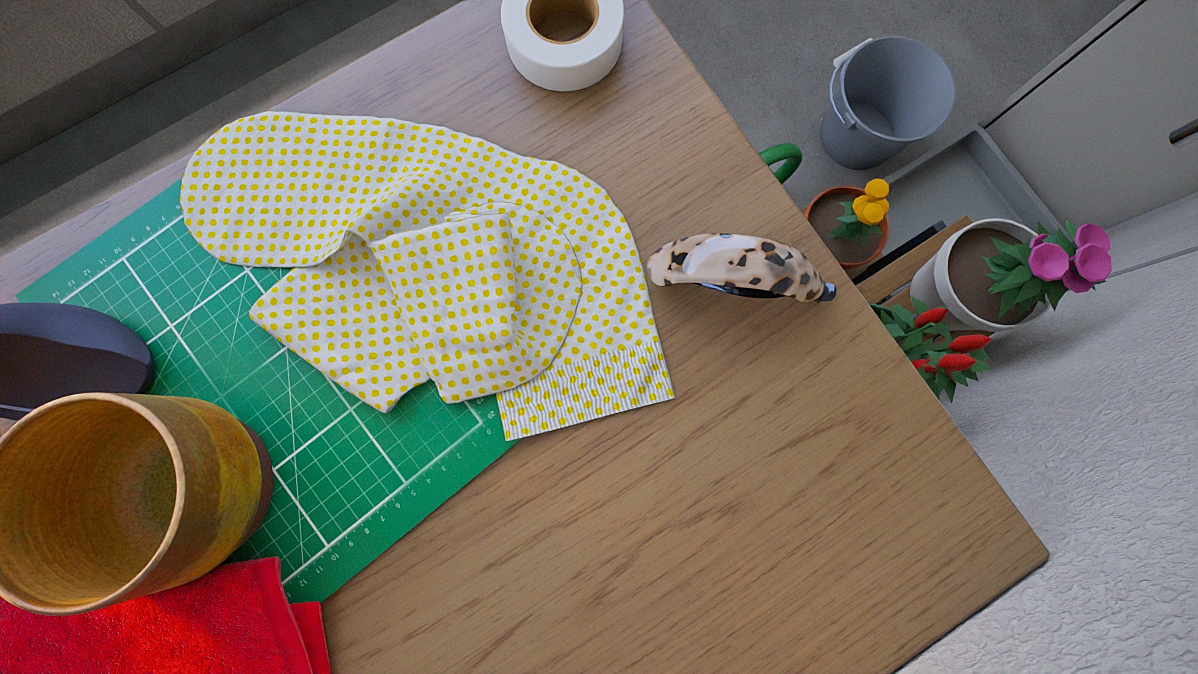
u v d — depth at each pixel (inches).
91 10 43.72
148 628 11.41
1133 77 37.69
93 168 49.93
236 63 51.71
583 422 13.22
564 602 12.58
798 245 13.91
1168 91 36.43
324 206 13.86
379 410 12.81
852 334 13.55
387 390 12.85
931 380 22.78
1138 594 10.53
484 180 14.07
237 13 50.12
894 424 13.20
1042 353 26.34
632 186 14.16
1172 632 9.41
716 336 13.54
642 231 13.97
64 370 12.49
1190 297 22.03
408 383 13.01
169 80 51.44
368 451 13.01
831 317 13.61
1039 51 51.67
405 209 13.16
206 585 11.57
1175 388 16.48
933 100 45.43
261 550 12.66
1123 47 37.26
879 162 48.27
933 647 12.50
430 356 12.80
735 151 14.31
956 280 27.53
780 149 40.30
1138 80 37.53
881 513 12.88
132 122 50.77
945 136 50.33
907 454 13.09
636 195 14.12
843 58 44.98
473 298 12.61
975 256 27.71
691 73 14.66
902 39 44.14
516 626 12.50
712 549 12.76
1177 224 33.23
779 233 13.96
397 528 12.73
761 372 13.40
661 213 14.04
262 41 52.06
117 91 50.16
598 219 13.92
